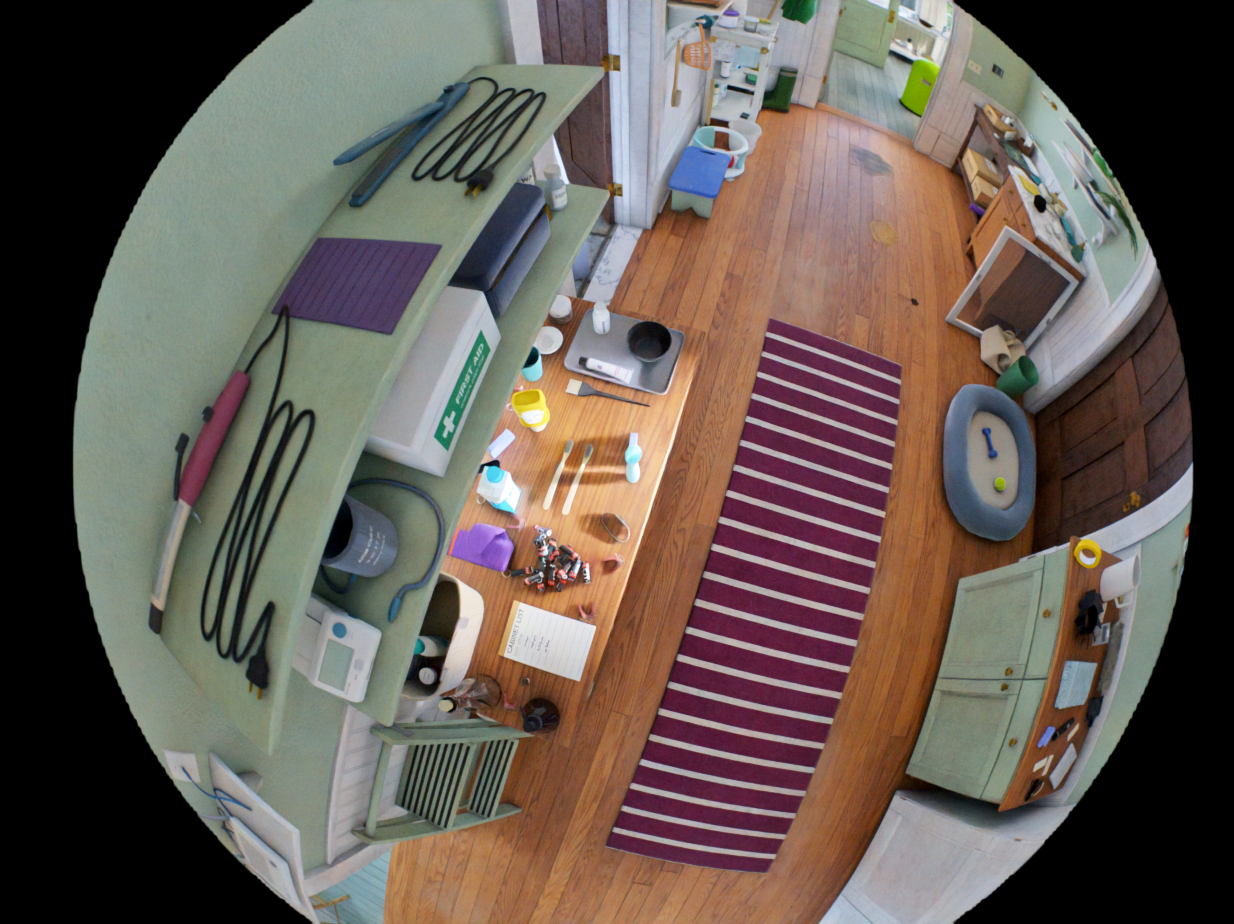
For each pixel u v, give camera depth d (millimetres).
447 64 567
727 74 2338
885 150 2807
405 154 539
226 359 430
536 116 562
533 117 555
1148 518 919
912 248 2475
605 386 1281
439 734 1200
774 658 1811
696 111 2548
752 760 1681
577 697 1050
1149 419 1023
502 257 716
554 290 818
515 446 1232
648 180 2126
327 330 454
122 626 247
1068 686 899
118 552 264
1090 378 1585
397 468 721
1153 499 939
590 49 1471
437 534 691
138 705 221
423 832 1099
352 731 916
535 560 1147
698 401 2146
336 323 453
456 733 1274
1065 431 1805
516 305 809
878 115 2995
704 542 1962
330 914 1162
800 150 2728
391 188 522
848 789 1619
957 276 2426
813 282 2357
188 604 357
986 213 2124
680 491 2025
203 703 418
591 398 1271
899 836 1287
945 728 1443
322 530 393
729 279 2351
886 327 2284
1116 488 1280
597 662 1076
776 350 2215
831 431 2099
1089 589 1011
